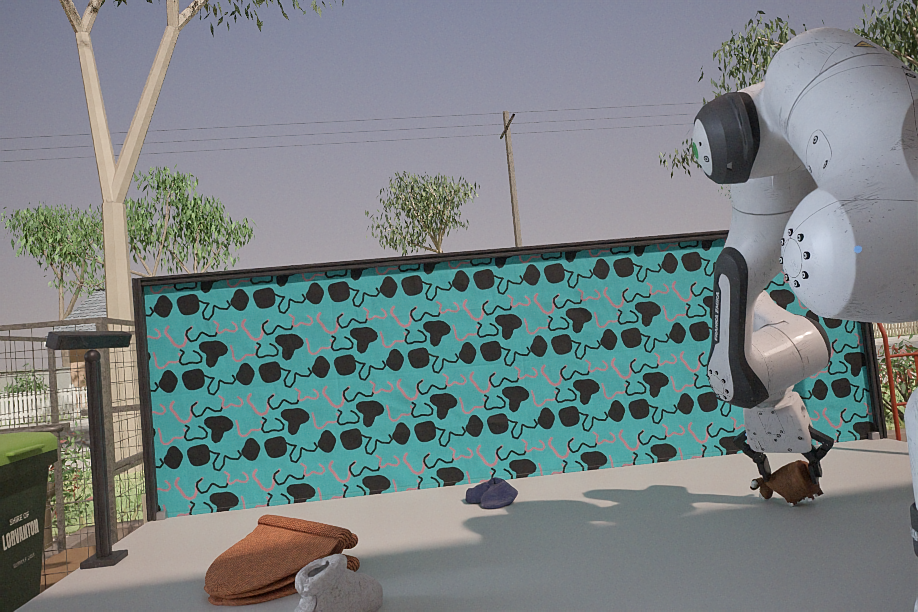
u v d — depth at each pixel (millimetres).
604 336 1632
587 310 1633
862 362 1682
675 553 969
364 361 1580
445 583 935
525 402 1605
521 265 1627
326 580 816
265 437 1550
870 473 1325
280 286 1576
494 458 1590
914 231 422
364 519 1336
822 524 1038
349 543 1043
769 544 970
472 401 1595
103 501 1199
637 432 1623
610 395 1623
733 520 1101
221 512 1522
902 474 1294
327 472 1556
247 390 1554
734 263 885
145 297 1549
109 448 2923
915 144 473
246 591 924
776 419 1098
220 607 923
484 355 1605
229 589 929
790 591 800
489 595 875
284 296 1575
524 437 1599
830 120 551
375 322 1589
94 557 1198
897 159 460
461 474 1581
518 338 1614
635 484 1418
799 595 786
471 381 1598
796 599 776
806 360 955
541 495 1398
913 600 745
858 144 502
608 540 1058
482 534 1155
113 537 2899
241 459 1542
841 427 1666
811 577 836
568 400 1614
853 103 539
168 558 1189
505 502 1337
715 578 861
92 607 972
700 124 753
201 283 1561
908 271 425
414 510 1371
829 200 451
